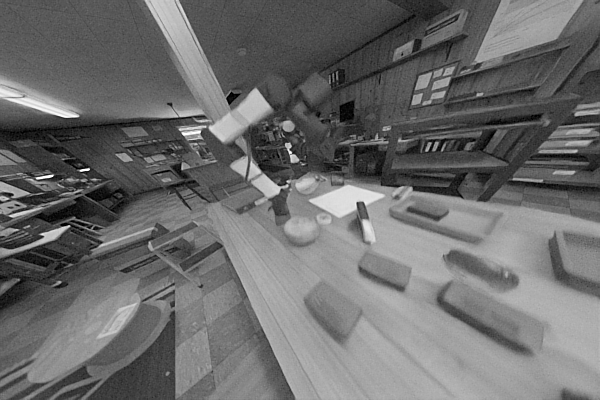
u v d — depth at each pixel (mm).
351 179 2532
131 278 1246
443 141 1768
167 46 580
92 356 602
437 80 1687
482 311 221
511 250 317
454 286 246
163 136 4087
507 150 1632
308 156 3260
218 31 1285
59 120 2667
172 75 1857
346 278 322
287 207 663
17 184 2190
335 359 213
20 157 2594
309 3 1170
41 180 2624
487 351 196
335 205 610
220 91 698
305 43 1695
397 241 391
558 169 1294
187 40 571
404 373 191
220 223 648
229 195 2050
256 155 5914
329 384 193
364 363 205
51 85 1612
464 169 893
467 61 1478
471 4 1294
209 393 588
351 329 218
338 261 365
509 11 1200
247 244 485
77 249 1260
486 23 1297
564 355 183
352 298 283
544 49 1192
